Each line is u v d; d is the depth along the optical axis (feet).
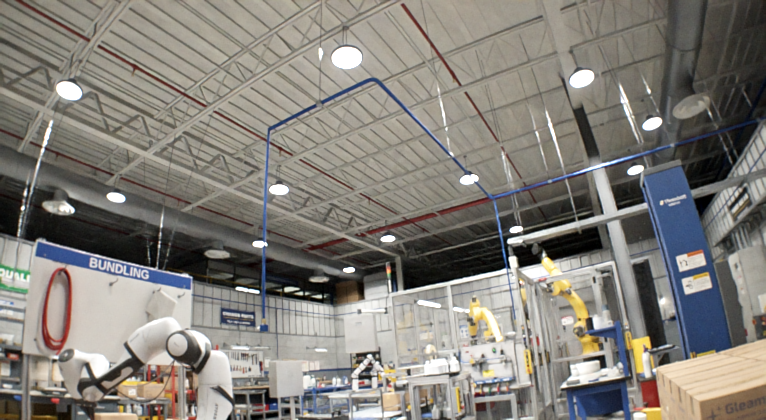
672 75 15.838
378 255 55.420
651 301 30.578
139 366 3.615
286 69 20.275
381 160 30.913
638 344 16.112
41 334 4.091
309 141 27.151
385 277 46.555
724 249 23.193
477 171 33.826
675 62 14.900
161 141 20.341
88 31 14.967
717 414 2.513
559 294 21.459
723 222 23.180
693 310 7.230
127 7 11.986
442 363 12.555
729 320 6.695
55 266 4.532
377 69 21.274
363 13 14.313
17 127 20.106
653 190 8.382
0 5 12.036
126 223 37.276
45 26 14.063
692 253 7.557
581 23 18.044
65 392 12.151
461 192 38.040
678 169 8.172
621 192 41.566
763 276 16.628
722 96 24.464
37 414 12.711
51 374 13.338
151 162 27.014
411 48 19.785
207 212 36.555
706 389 2.956
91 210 33.247
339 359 45.065
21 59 14.986
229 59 18.743
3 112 18.450
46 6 13.220
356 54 14.107
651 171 8.495
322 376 42.213
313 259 40.277
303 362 40.305
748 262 17.296
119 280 5.409
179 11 15.657
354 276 46.455
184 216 27.885
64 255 4.694
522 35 19.413
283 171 30.113
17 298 18.458
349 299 48.255
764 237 16.688
